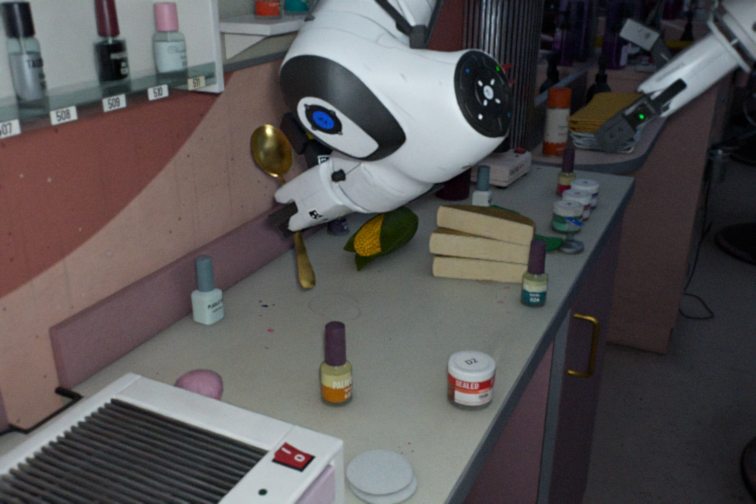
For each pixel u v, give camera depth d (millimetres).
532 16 1655
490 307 932
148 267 868
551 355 1118
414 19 561
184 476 508
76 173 748
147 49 785
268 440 544
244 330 876
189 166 902
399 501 607
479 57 564
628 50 2322
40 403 758
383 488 612
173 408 581
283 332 872
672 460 1986
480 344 847
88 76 721
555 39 1898
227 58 907
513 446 1207
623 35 864
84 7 702
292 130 764
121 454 531
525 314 915
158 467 517
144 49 781
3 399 716
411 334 868
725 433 2096
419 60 553
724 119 3701
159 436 549
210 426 560
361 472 630
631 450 2024
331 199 705
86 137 752
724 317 2739
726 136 5259
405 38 580
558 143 1746
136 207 833
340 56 544
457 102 545
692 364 2435
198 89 789
